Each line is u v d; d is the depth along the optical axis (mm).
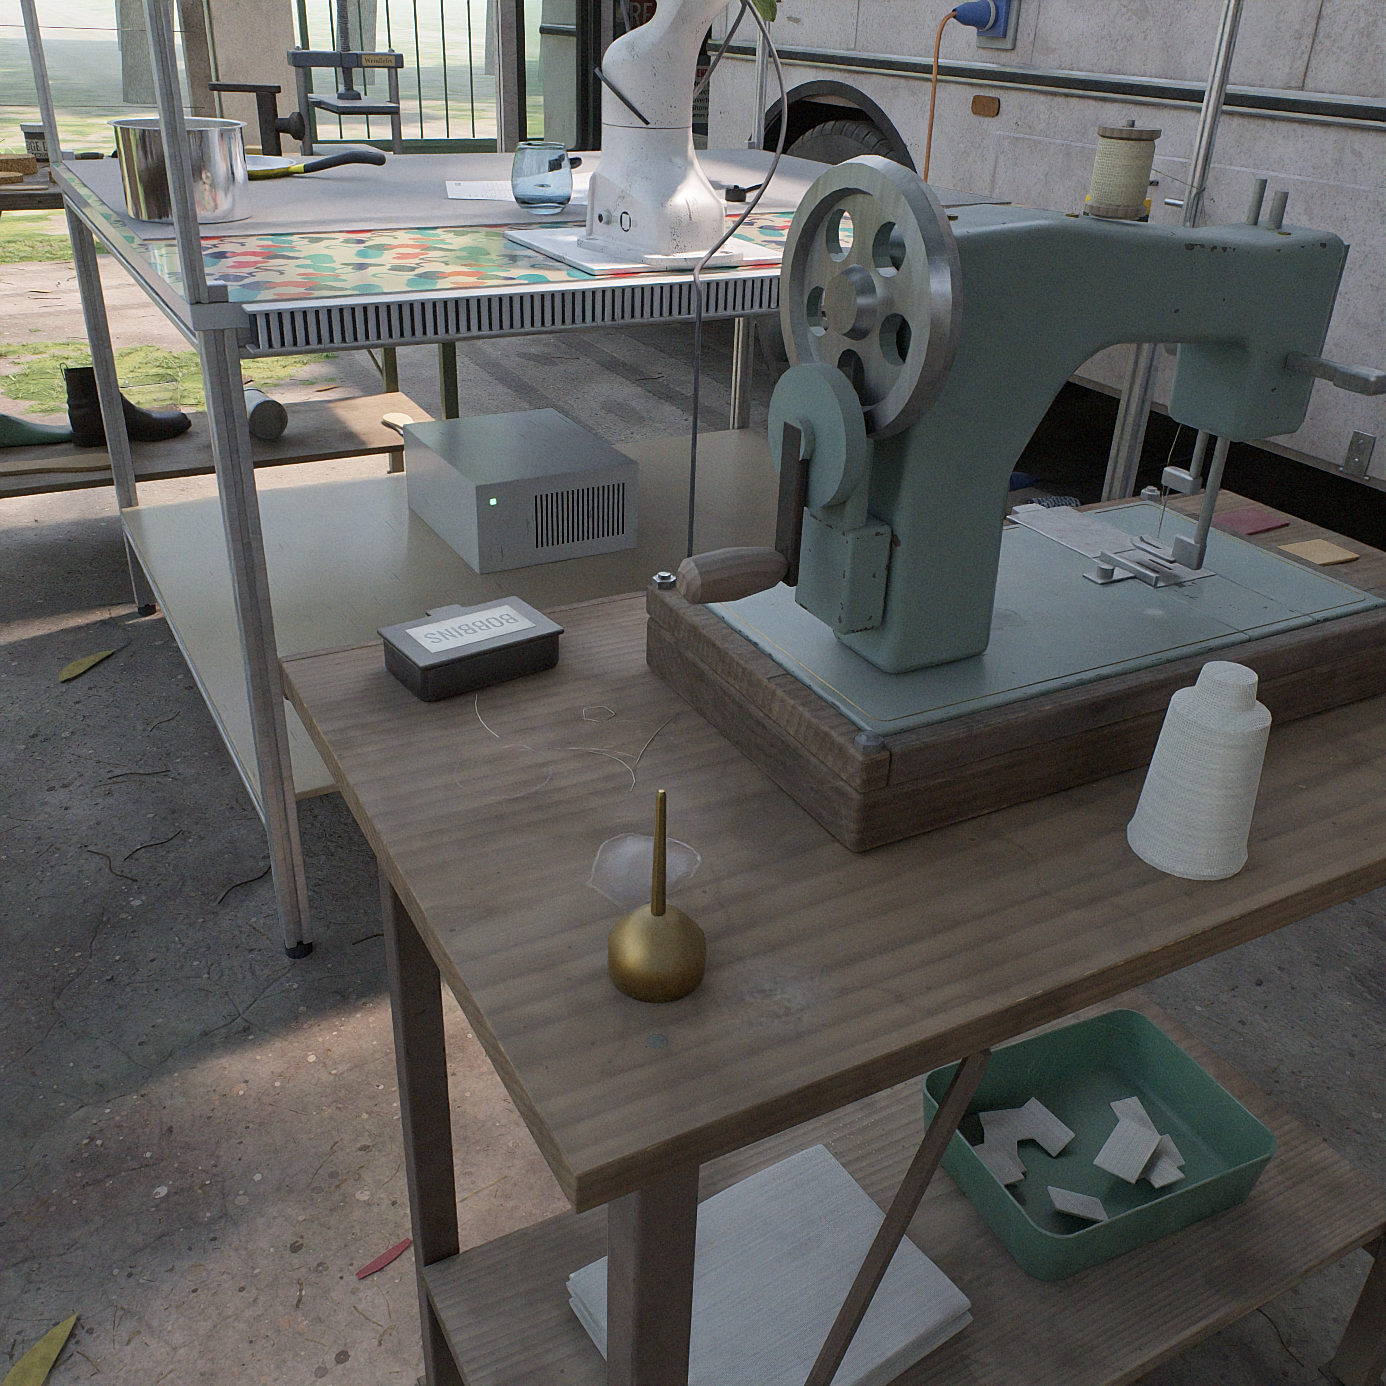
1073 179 2713
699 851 675
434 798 710
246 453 1396
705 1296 1016
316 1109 1483
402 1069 989
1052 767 723
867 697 701
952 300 583
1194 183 1899
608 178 1583
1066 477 3617
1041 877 666
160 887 1833
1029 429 687
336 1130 1457
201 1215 1350
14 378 4090
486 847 671
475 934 609
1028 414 682
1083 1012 1377
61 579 2748
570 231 1729
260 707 1530
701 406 4106
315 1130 1456
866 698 699
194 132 1649
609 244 1594
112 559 2852
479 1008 566
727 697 763
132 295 5214
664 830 553
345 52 2707
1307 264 736
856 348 644
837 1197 1104
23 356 4327
